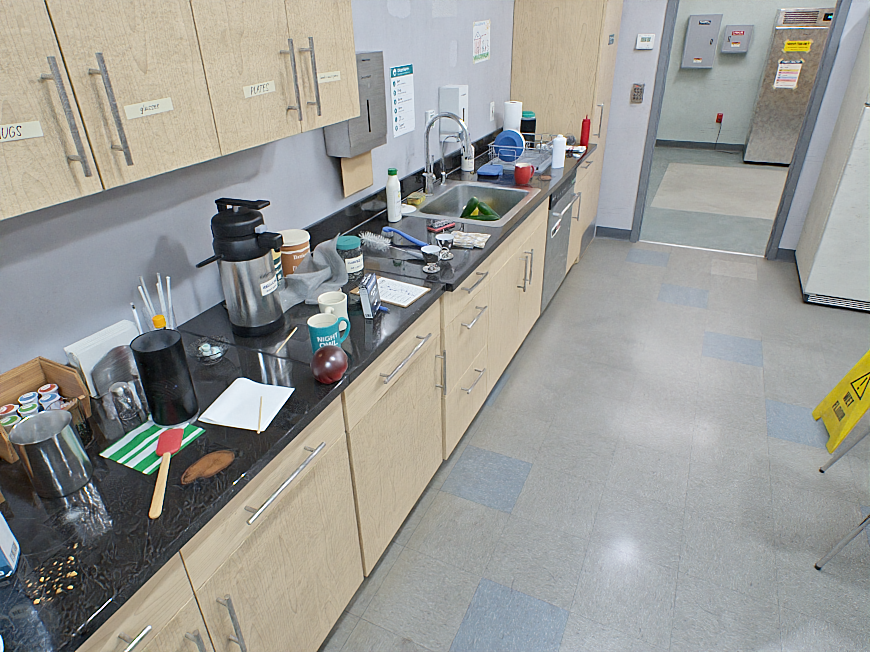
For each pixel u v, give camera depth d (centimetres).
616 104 427.2
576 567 196.6
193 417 128.6
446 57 294.4
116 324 142.6
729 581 190.6
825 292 352.5
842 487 226.4
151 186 151.2
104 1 98.3
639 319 351.8
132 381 142.8
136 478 112.5
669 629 176.4
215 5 119.1
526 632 176.5
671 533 208.4
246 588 125.2
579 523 213.3
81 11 95.2
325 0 150.3
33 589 91.1
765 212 527.1
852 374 248.0
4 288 123.3
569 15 356.0
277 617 139.2
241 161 178.7
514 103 363.2
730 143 745.4
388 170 238.7
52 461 104.8
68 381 126.5
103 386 137.1
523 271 283.2
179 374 122.4
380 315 171.1
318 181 216.4
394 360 170.7
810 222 383.3
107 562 95.3
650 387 288.6
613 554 200.9
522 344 328.6
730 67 708.4
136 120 107.9
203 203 168.2
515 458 245.0
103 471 114.5
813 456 242.2
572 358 314.2
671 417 267.2
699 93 735.2
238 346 156.9
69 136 97.2
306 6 144.1
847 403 243.8
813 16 599.3
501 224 240.7
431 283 190.5
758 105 654.8
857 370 245.6
